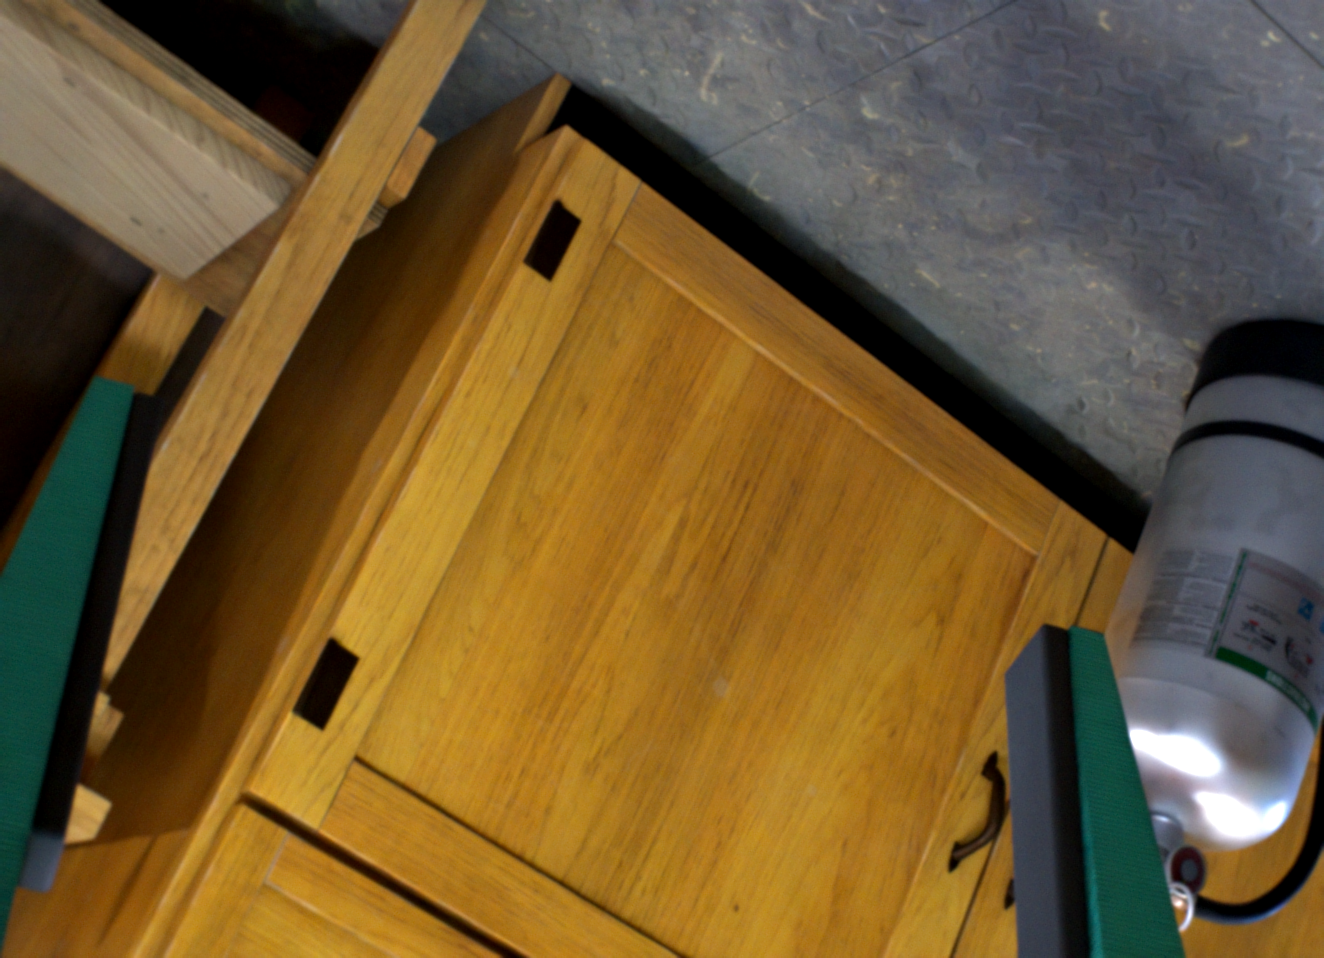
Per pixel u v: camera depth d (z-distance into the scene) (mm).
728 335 2054
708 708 1980
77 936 1826
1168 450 2281
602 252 1991
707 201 2193
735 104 2073
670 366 2017
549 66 2128
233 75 2335
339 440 2014
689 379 2025
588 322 1981
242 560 2038
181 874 1734
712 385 2036
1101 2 1793
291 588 1893
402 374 1981
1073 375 2233
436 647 1858
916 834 2071
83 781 1757
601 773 1917
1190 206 1958
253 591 1966
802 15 1937
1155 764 1870
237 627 1945
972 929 2077
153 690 2029
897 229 2141
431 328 1990
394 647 1832
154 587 1811
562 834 1889
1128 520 2402
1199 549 1940
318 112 2335
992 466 2176
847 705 2055
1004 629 2160
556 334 1955
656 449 1996
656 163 2170
